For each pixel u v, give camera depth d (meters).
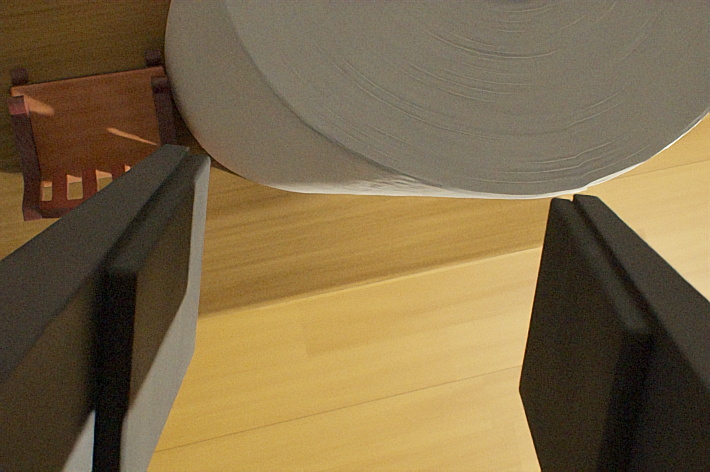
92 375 0.070
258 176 0.454
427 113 0.238
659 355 0.069
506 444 1.320
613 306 0.074
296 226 0.515
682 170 1.354
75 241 0.071
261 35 0.230
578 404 0.080
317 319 1.270
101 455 0.073
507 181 0.242
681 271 1.358
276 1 0.230
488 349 1.312
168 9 0.500
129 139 0.475
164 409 0.089
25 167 0.456
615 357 0.072
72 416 0.065
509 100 0.241
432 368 1.299
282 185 0.454
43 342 0.057
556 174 0.244
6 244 0.489
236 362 1.253
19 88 0.460
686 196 1.356
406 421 1.294
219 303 0.509
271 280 0.513
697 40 0.249
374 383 1.285
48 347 0.058
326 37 0.233
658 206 1.349
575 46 0.244
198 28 0.289
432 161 0.239
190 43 0.329
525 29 0.241
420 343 1.295
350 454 1.282
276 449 1.265
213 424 1.249
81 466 0.070
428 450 1.301
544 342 0.096
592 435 0.075
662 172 1.349
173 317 0.088
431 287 1.295
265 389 1.260
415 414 1.296
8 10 0.486
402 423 1.293
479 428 1.312
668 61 0.248
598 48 0.245
